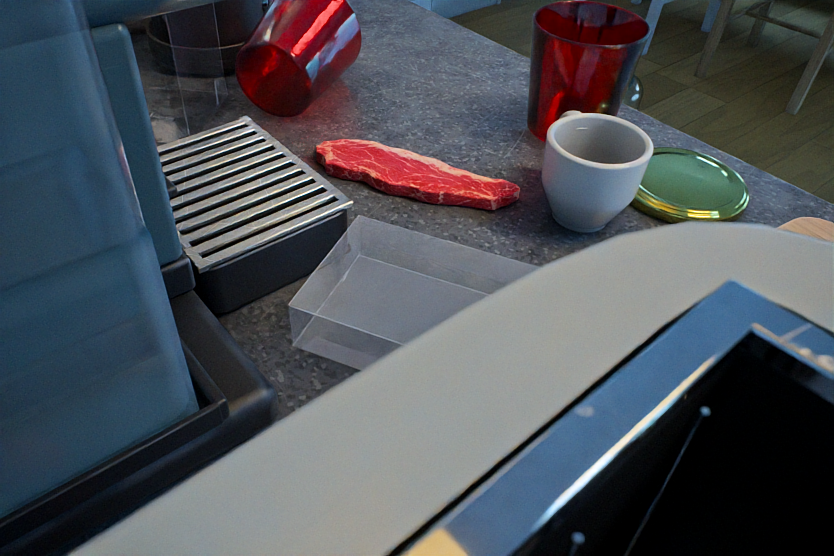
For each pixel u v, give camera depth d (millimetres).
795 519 105
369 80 567
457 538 71
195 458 274
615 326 97
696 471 117
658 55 2800
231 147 409
